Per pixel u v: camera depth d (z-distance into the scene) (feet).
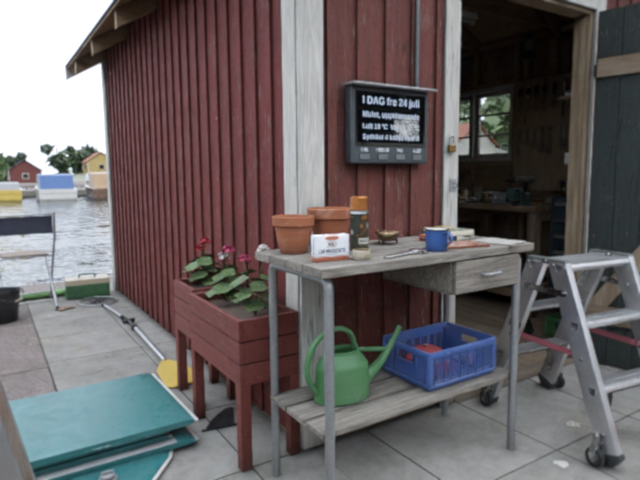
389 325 7.664
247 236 8.192
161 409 7.413
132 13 11.009
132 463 6.676
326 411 5.341
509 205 13.653
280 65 6.941
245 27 7.751
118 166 15.428
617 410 8.216
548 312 13.996
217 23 8.623
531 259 7.552
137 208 13.856
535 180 15.193
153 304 13.291
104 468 6.557
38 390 9.182
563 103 14.241
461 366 7.194
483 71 16.739
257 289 6.715
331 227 6.216
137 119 13.213
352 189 7.141
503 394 8.845
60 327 13.006
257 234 7.777
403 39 7.392
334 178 6.910
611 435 6.541
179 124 10.467
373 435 7.519
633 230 9.394
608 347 9.868
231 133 8.420
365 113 6.914
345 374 6.023
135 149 13.696
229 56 8.289
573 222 10.232
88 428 6.877
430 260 5.789
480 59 16.794
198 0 9.268
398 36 7.339
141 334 12.032
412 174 7.647
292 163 6.677
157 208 12.222
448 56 7.756
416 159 7.466
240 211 8.241
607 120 9.561
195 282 9.136
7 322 13.387
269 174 7.320
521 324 7.811
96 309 14.734
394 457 6.911
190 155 10.062
